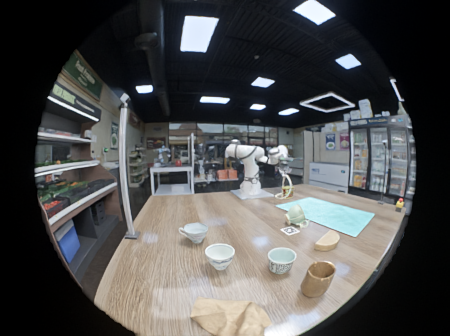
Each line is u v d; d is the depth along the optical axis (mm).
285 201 1078
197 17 1774
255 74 5454
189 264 426
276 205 993
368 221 533
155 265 397
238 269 406
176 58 4065
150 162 8070
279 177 7346
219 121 8989
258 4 1815
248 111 9447
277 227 682
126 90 4284
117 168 2706
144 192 4446
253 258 460
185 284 331
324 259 384
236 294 300
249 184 1274
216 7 1991
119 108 3766
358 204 808
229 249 442
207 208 982
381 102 3776
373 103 4287
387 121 1817
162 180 6750
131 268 353
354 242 418
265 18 2282
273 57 4101
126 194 537
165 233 625
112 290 226
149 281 317
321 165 4069
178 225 717
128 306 194
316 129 8356
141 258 419
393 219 425
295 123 10243
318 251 439
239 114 9297
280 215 826
